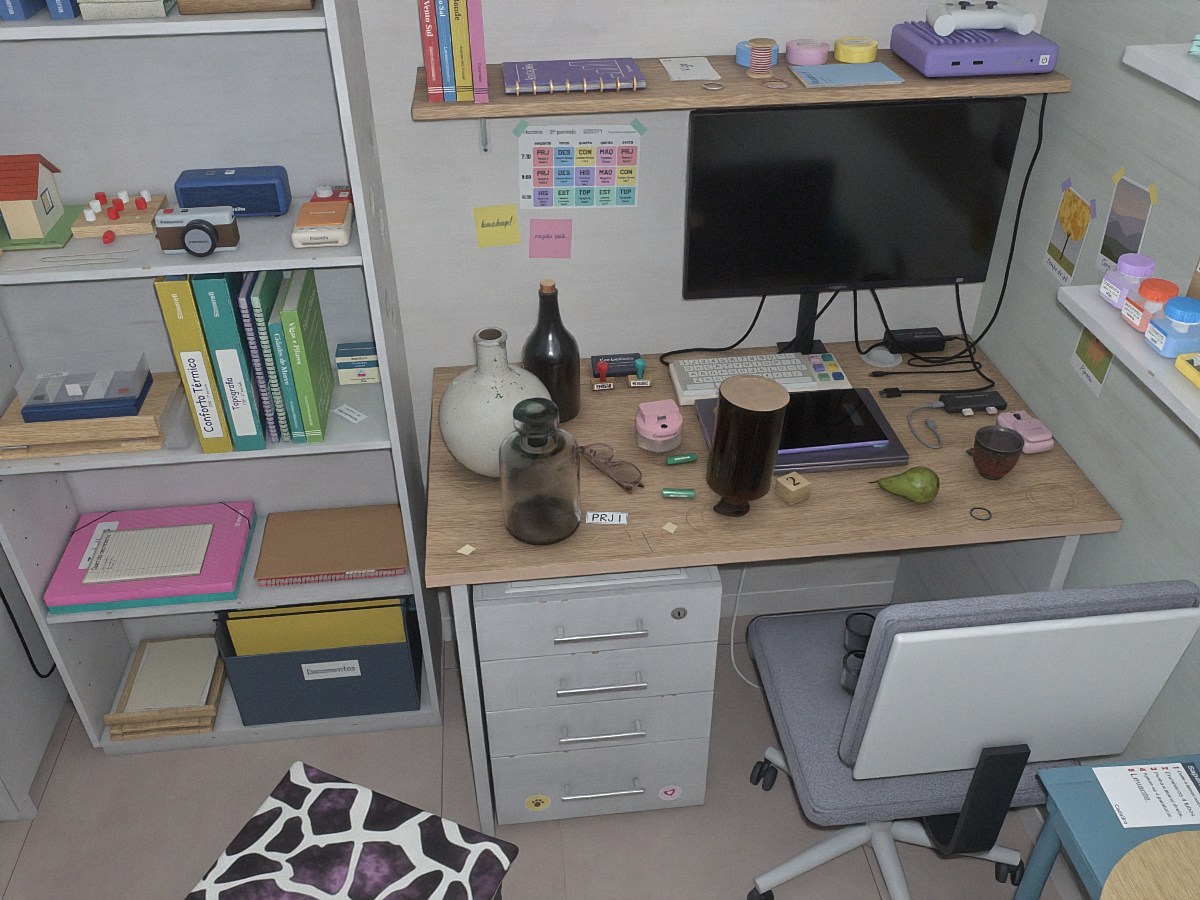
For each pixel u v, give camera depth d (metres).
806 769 1.557
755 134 1.609
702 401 1.834
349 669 2.049
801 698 1.659
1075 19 1.636
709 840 1.970
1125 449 1.584
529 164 1.774
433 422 1.824
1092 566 1.698
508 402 1.577
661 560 1.531
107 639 2.158
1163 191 1.450
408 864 1.488
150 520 2.041
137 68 1.598
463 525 1.589
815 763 1.560
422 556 2.005
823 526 1.580
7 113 1.615
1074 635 1.202
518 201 1.812
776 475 1.687
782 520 1.592
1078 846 1.192
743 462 1.506
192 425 1.787
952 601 1.202
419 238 1.831
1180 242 1.422
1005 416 1.778
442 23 1.446
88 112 1.628
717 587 1.647
